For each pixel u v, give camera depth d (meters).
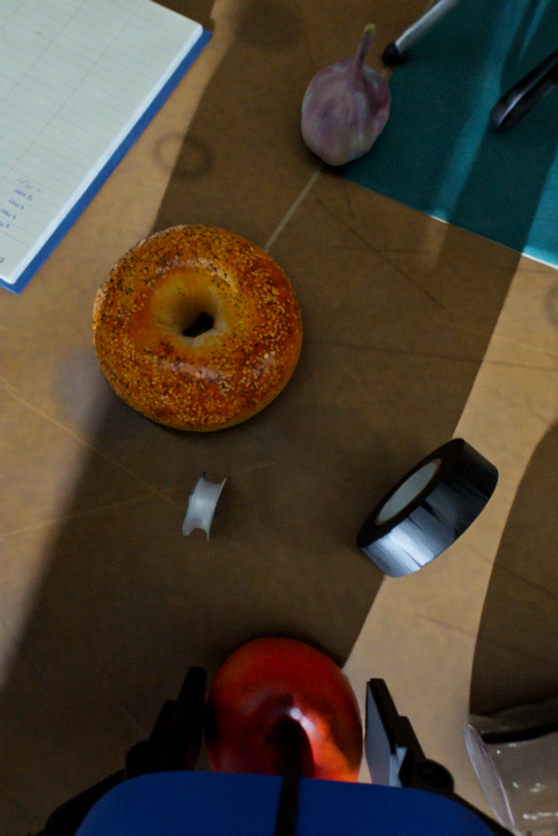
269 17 0.303
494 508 0.227
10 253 0.256
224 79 0.292
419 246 0.263
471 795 0.200
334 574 0.221
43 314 0.256
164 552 0.225
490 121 0.280
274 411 0.241
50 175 0.268
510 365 0.245
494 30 0.296
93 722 0.208
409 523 0.161
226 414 0.204
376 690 0.165
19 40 0.291
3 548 0.227
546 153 0.274
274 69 0.294
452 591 0.218
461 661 0.211
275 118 0.285
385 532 0.169
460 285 0.256
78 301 0.258
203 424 0.208
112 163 0.276
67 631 0.217
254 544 0.225
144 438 0.238
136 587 0.221
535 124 0.279
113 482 0.233
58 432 0.240
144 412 0.210
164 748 0.133
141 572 0.223
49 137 0.274
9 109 0.279
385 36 0.298
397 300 0.255
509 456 0.233
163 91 0.288
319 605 0.218
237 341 0.201
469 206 0.267
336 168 0.276
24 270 0.260
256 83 0.291
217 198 0.272
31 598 0.221
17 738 0.207
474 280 0.257
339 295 0.256
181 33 0.291
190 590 0.220
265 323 0.206
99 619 0.218
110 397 0.244
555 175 0.270
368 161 0.275
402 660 0.212
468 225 0.264
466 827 0.098
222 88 0.291
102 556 0.225
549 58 0.238
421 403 0.240
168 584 0.221
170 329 0.216
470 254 0.261
